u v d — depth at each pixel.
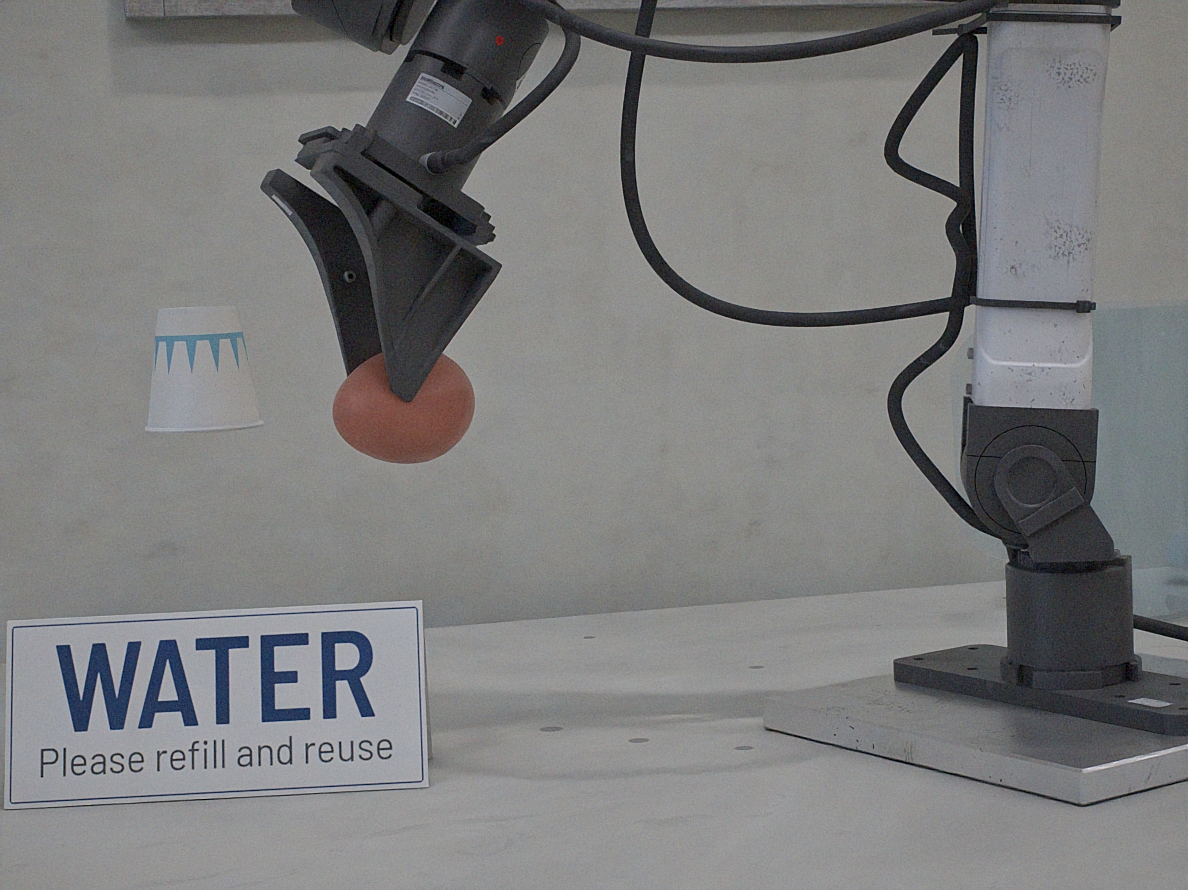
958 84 1.613
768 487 1.602
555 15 1.009
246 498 1.513
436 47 1.096
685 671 1.315
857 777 1.041
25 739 1.057
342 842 0.965
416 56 1.101
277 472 1.517
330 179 1.040
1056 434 1.078
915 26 1.017
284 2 1.472
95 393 1.484
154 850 0.965
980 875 0.875
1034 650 1.098
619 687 1.276
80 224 1.473
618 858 0.921
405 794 1.046
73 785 1.052
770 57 0.992
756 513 1.601
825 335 1.603
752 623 1.470
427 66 1.094
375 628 1.075
